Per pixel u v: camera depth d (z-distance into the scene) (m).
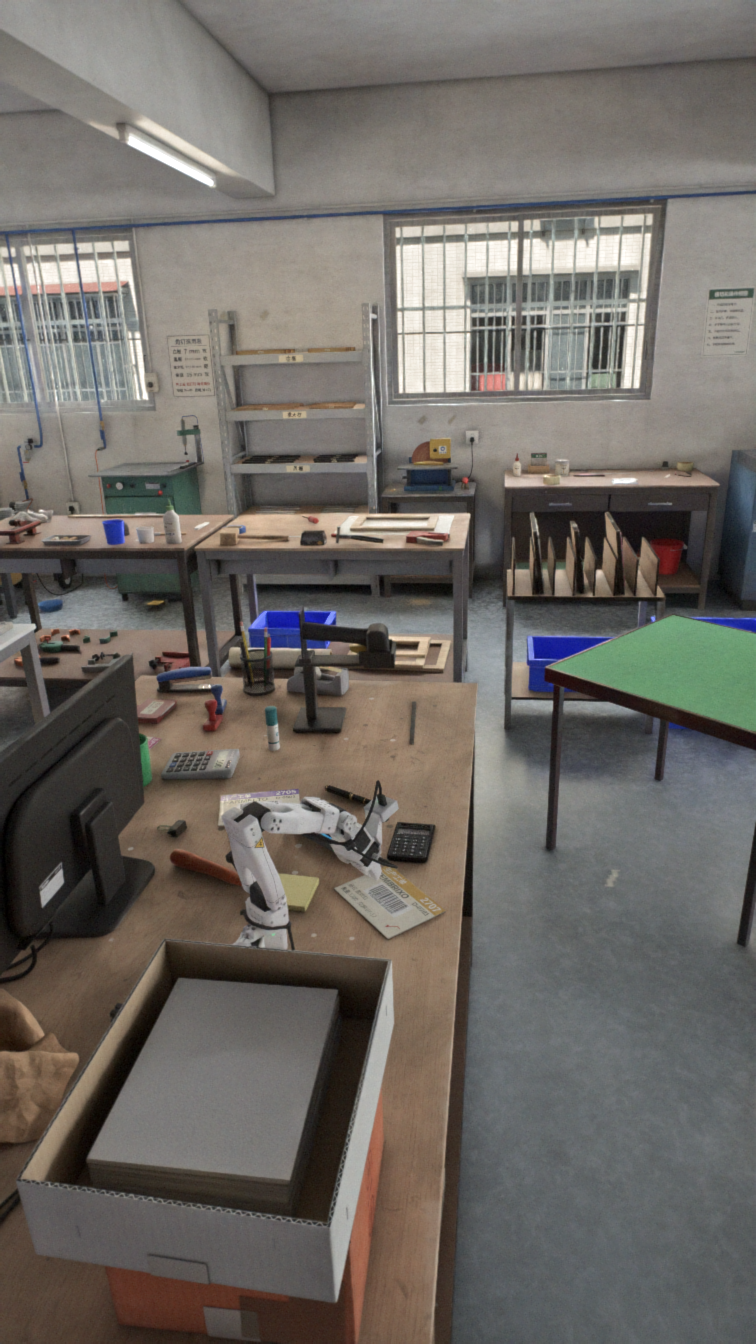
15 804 1.137
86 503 6.478
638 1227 1.704
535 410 5.791
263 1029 0.811
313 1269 0.624
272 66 4.784
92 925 1.267
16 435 6.350
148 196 5.614
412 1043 1.052
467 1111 1.971
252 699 2.082
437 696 2.064
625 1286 1.599
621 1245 1.671
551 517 6.010
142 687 2.178
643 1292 1.589
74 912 1.298
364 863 1.197
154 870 1.402
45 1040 1.006
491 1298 1.587
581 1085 2.029
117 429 6.230
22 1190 0.648
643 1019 2.217
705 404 5.634
